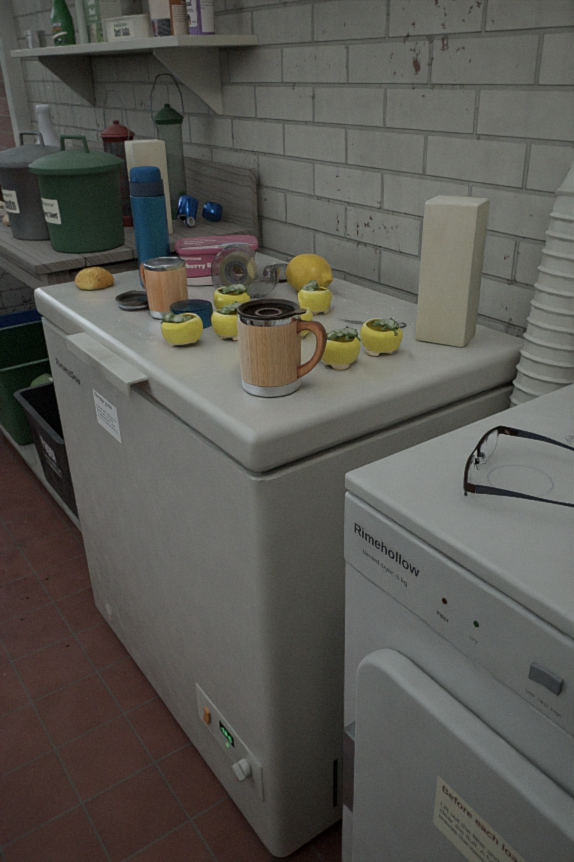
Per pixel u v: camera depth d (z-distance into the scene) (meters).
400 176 1.382
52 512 2.293
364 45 1.364
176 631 1.336
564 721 0.613
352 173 1.491
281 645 1.032
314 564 1.010
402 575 0.748
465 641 0.693
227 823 1.340
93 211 1.569
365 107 1.407
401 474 0.777
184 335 1.119
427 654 0.757
